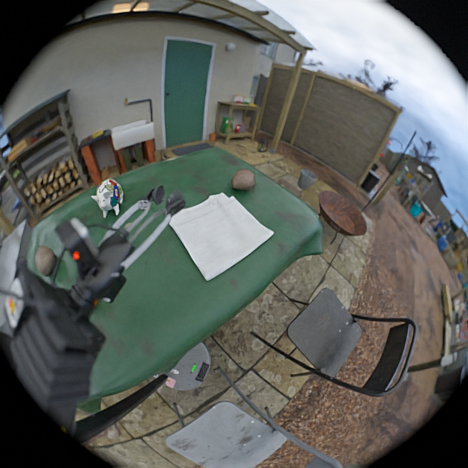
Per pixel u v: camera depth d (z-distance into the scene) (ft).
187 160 2.403
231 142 9.763
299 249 1.709
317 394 1.916
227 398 1.849
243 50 5.423
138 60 3.071
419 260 5.876
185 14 1.913
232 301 1.130
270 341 2.817
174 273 1.181
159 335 0.814
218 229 1.532
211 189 1.980
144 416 1.095
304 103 9.169
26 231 1.384
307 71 7.225
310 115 9.622
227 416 0.909
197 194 1.868
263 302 3.413
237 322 3.018
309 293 3.727
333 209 5.475
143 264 1.163
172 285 1.109
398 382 0.448
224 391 1.959
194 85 5.992
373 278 4.349
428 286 4.486
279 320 3.168
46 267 0.661
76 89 2.008
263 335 2.895
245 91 8.257
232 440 0.638
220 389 1.972
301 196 6.717
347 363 2.414
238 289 1.196
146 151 6.169
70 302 0.299
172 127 7.195
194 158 2.474
